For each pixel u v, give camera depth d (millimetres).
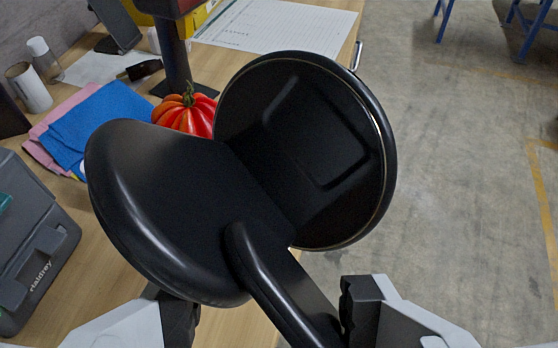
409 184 1506
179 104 401
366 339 96
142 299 92
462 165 1560
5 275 268
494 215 1382
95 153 84
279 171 191
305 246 198
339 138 164
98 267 344
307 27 632
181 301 93
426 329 79
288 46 592
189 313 96
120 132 97
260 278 89
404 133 1706
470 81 1961
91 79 560
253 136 194
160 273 77
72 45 647
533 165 1539
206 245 93
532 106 1807
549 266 1219
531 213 1375
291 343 87
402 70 2045
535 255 1254
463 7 2580
